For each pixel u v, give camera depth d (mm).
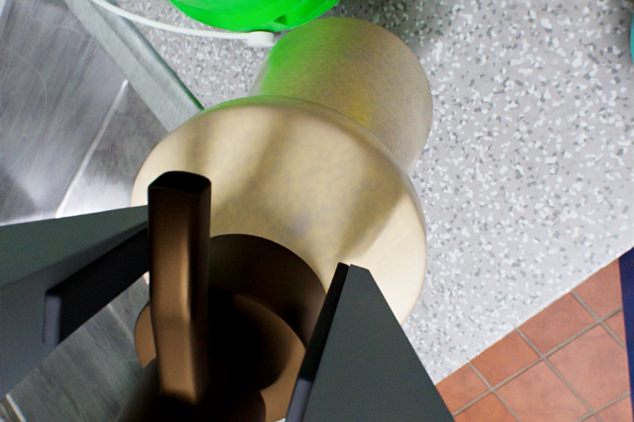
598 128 250
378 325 64
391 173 96
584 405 1140
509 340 1199
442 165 292
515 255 280
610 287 1074
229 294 75
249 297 74
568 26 249
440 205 297
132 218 77
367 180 94
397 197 96
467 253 294
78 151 695
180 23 371
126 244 71
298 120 93
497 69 269
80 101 626
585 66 249
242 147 93
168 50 382
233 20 301
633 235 251
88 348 686
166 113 390
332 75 144
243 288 75
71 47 557
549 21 253
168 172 52
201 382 62
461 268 297
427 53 286
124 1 396
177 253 51
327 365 52
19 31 504
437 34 281
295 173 91
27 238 61
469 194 287
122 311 733
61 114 623
